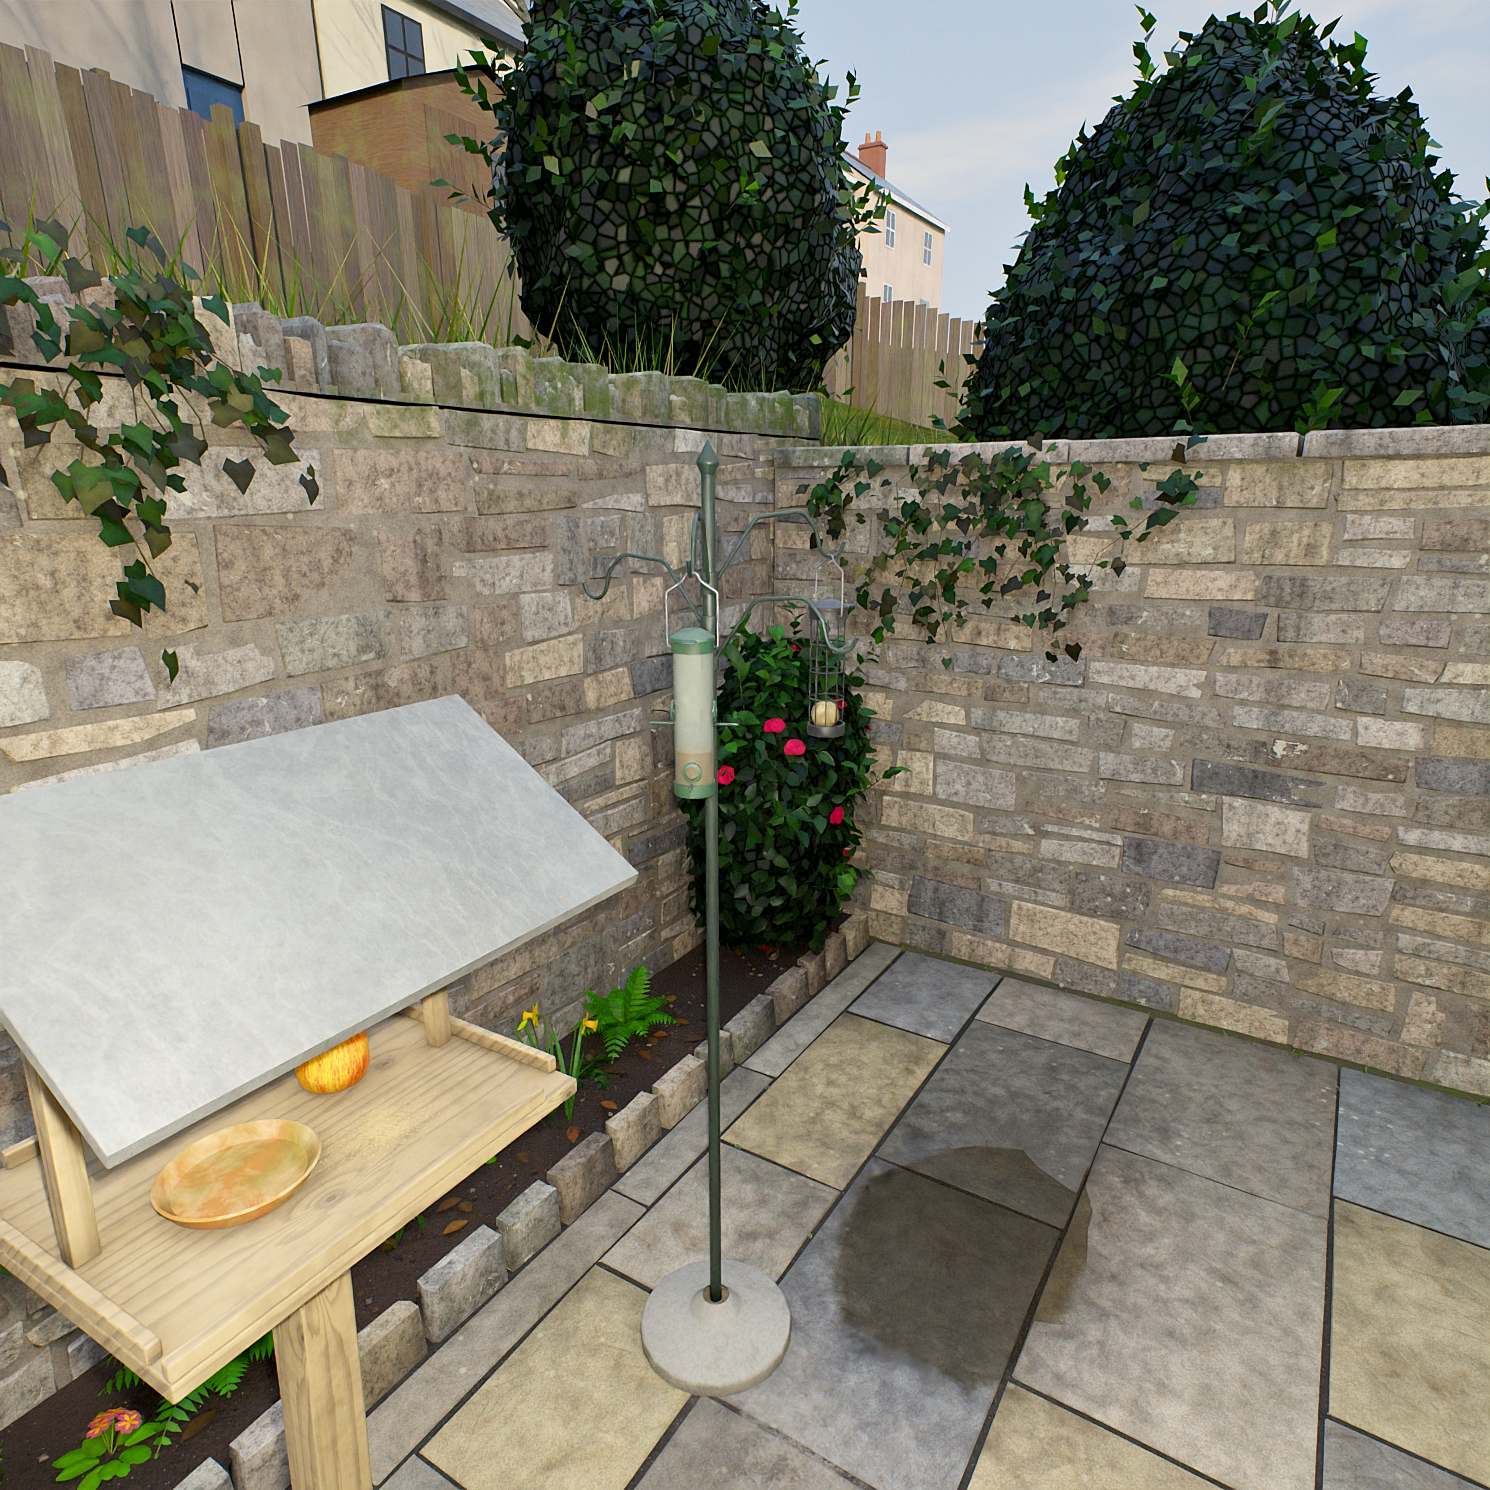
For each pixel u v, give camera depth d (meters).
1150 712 3.299
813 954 3.700
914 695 3.743
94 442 1.800
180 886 0.764
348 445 2.254
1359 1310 2.297
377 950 0.803
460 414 2.509
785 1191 2.640
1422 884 3.012
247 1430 1.882
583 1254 2.433
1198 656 3.185
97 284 1.763
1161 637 3.228
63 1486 1.824
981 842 3.725
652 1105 2.834
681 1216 2.553
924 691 3.713
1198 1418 2.030
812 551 3.834
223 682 2.074
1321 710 3.044
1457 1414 2.060
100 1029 0.657
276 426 2.096
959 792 3.728
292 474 2.141
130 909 0.731
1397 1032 3.142
